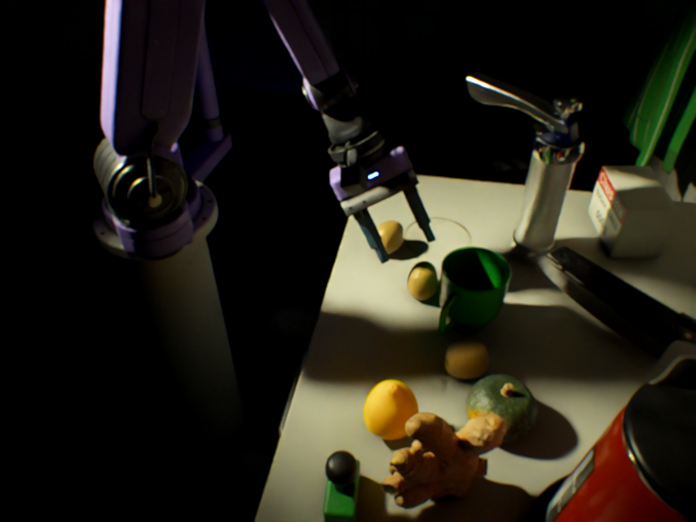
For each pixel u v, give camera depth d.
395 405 0.587
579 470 0.461
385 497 0.582
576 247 0.861
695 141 1.144
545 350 0.718
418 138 2.690
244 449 1.618
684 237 0.875
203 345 0.919
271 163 2.700
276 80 3.350
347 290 0.799
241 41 3.784
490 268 0.728
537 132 0.739
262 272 2.152
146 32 0.513
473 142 2.649
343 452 0.539
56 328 1.959
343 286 0.805
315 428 0.641
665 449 0.374
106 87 0.550
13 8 2.486
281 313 1.997
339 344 0.729
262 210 2.433
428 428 0.489
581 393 0.671
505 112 2.103
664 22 1.083
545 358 0.709
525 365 0.701
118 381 1.794
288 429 0.640
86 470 1.577
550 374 0.691
